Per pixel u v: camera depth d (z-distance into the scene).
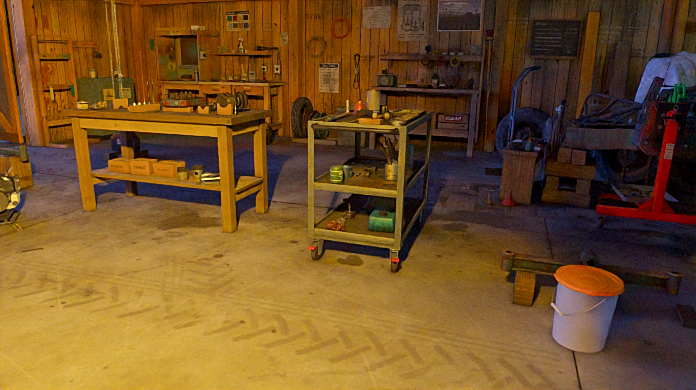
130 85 7.247
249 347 1.934
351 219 2.979
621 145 3.721
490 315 2.220
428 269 2.719
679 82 4.500
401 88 6.184
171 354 1.870
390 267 2.705
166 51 7.519
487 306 2.305
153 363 1.808
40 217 3.465
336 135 7.350
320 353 1.906
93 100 6.761
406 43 6.647
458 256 2.912
